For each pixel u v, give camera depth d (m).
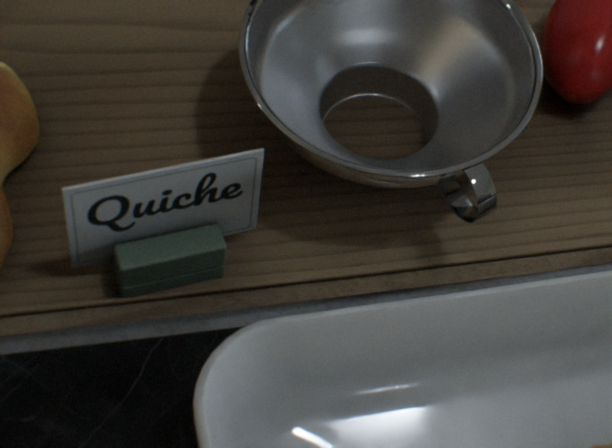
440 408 0.495
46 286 0.572
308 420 0.482
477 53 0.640
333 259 0.606
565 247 0.632
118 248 0.560
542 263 0.624
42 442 0.465
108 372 0.486
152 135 0.627
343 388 0.485
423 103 0.652
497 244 0.626
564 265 0.626
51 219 0.592
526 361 0.506
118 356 0.490
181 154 0.624
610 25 0.654
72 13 0.662
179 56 0.657
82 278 0.577
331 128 0.648
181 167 0.534
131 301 0.577
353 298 0.527
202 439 0.425
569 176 0.656
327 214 0.619
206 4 0.680
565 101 0.684
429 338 0.483
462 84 0.638
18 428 0.467
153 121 0.632
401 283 0.605
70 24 0.657
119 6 0.669
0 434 0.464
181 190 0.548
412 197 0.633
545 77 0.671
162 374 0.489
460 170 0.572
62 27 0.655
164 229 0.568
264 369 0.466
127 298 0.576
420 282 0.607
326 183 0.629
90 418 0.474
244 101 0.648
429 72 0.645
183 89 0.646
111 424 0.474
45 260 0.579
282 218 0.614
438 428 0.490
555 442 0.495
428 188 0.638
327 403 0.485
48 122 0.621
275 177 0.626
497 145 0.574
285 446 0.475
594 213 0.646
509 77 0.627
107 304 0.574
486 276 0.615
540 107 0.679
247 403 0.469
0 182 0.572
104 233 0.554
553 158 0.661
